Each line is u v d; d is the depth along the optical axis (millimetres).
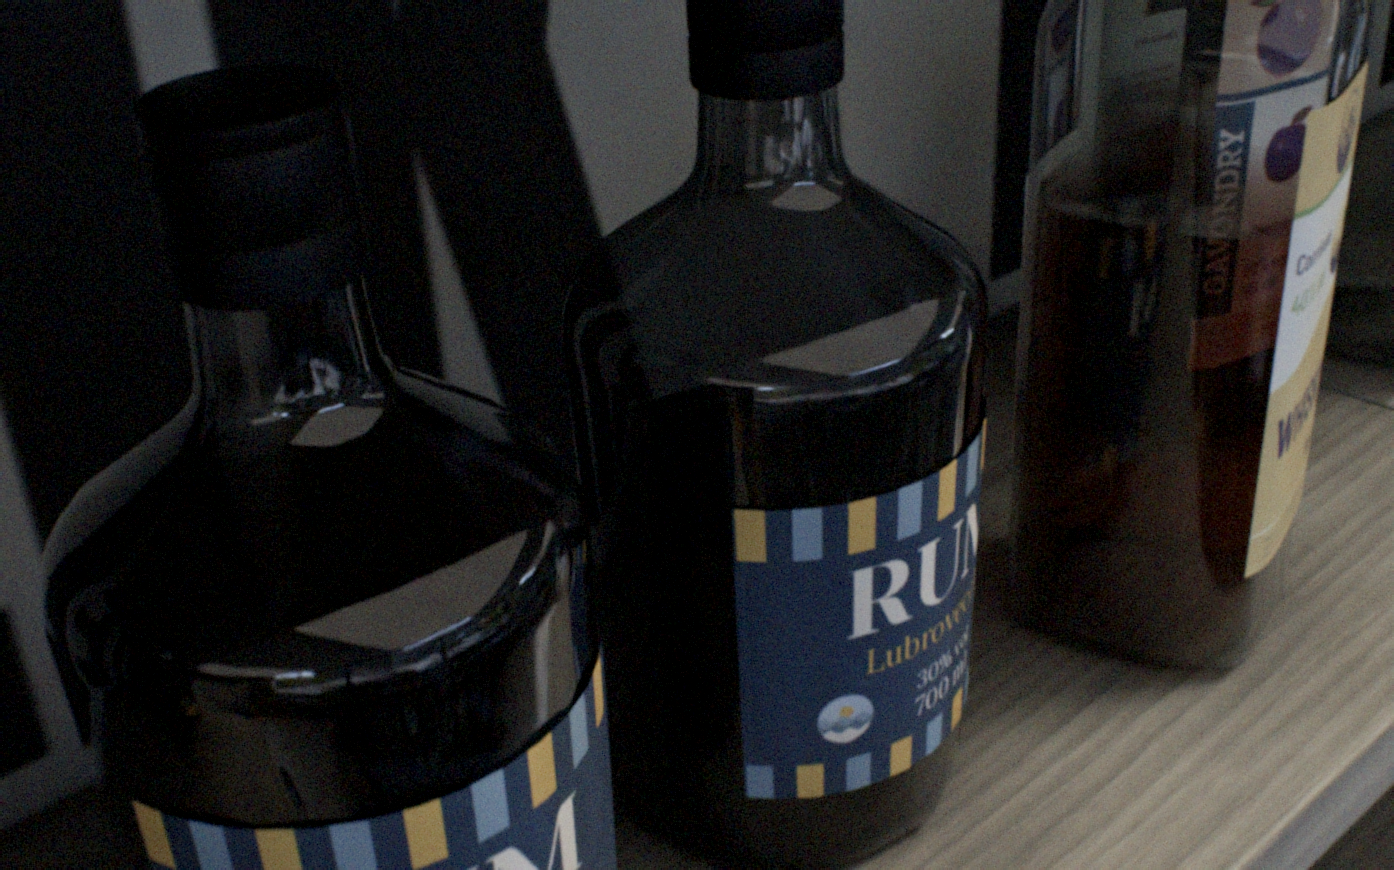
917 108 612
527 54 481
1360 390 617
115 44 396
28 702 438
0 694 432
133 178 410
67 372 415
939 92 618
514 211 497
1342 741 449
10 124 385
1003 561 531
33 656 435
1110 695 470
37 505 421
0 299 397
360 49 442
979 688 476
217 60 415
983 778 443
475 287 496
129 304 420
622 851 425
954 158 637
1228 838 419
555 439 540
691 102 532
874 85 591
